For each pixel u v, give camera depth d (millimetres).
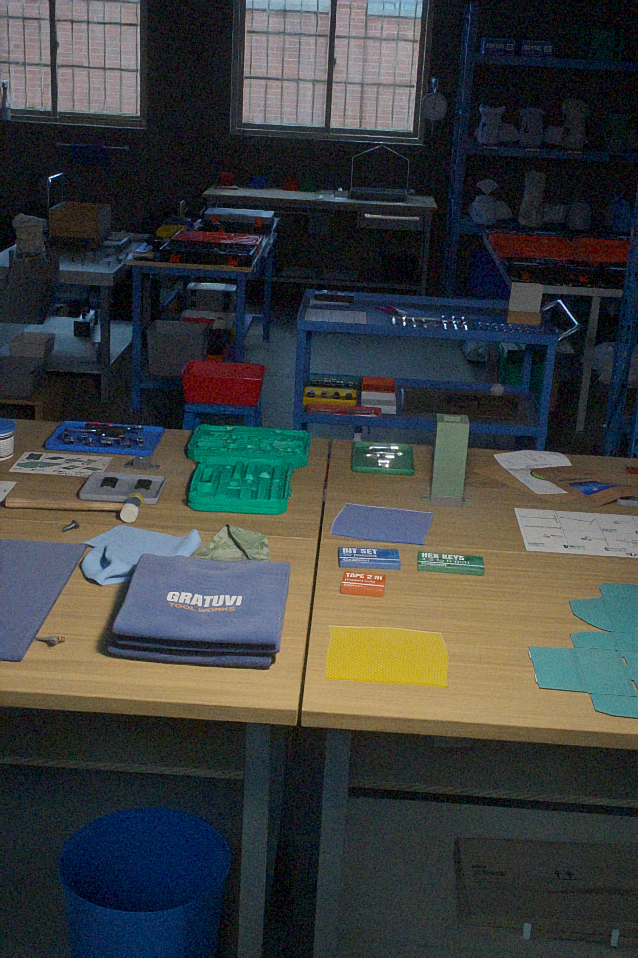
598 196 9134
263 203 8593
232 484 2821
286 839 2935
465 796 3145
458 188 8475
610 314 8616
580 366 7587
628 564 2533
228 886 2763
